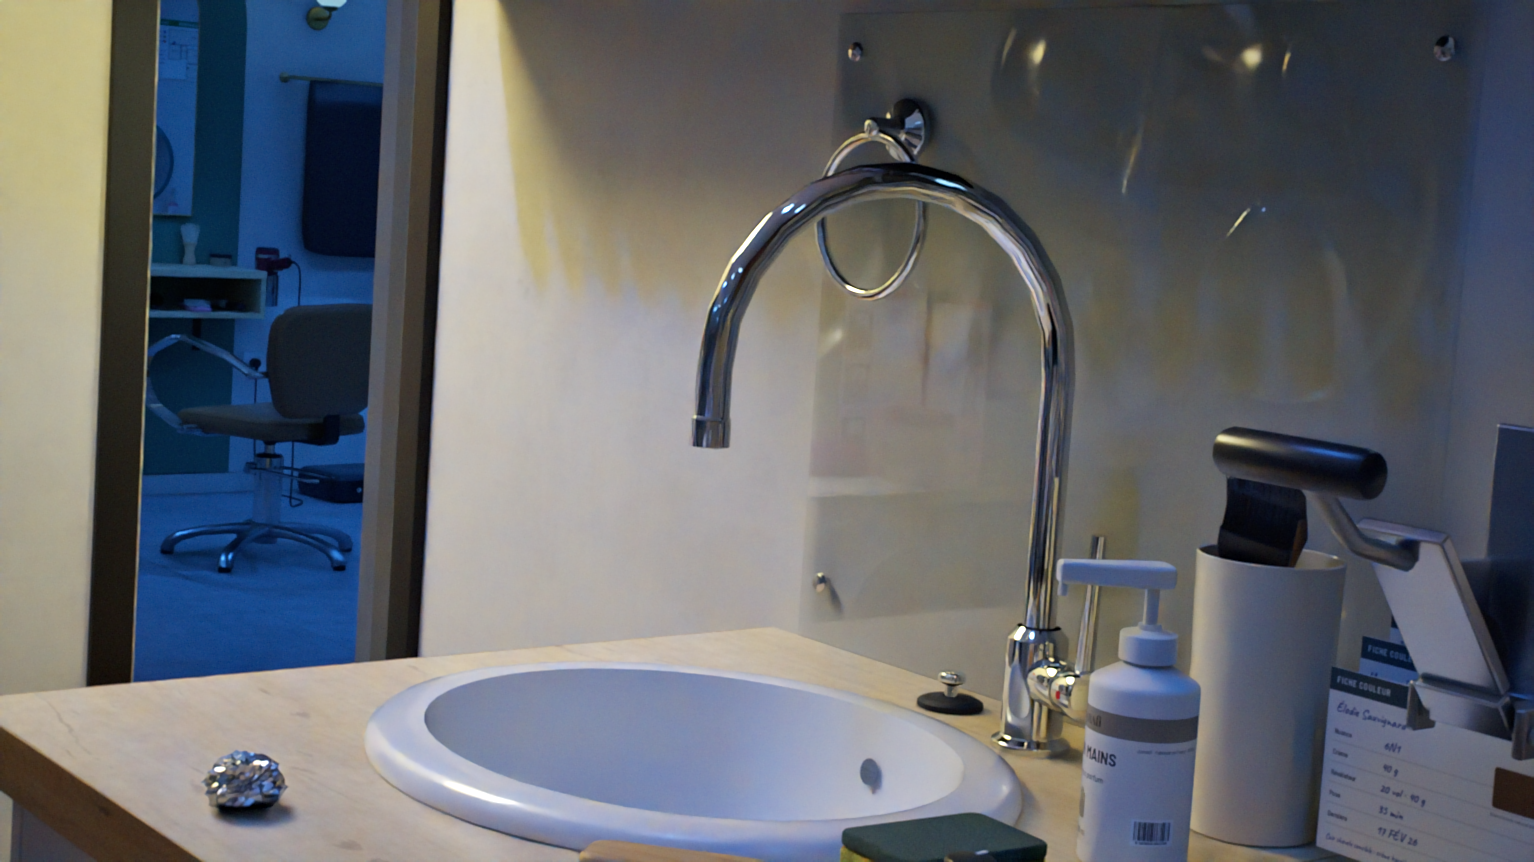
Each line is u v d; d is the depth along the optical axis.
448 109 2.303
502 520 2.223
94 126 3.018
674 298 1.990
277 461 6.951
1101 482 1.582
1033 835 1.322
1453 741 1.240
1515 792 1.209
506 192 2.214
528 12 2.180
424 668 1.644
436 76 2.294
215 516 7.704
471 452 2.270
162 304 7.806
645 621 2.028
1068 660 1.497
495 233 2.231
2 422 2.988
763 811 1.578
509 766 1.561
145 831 1.235
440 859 1.203
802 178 1.846
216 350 6.672
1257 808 1.327
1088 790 1.266
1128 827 1.249
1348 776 1.295
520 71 2.192
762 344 1.889
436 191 2.309
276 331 6.601
